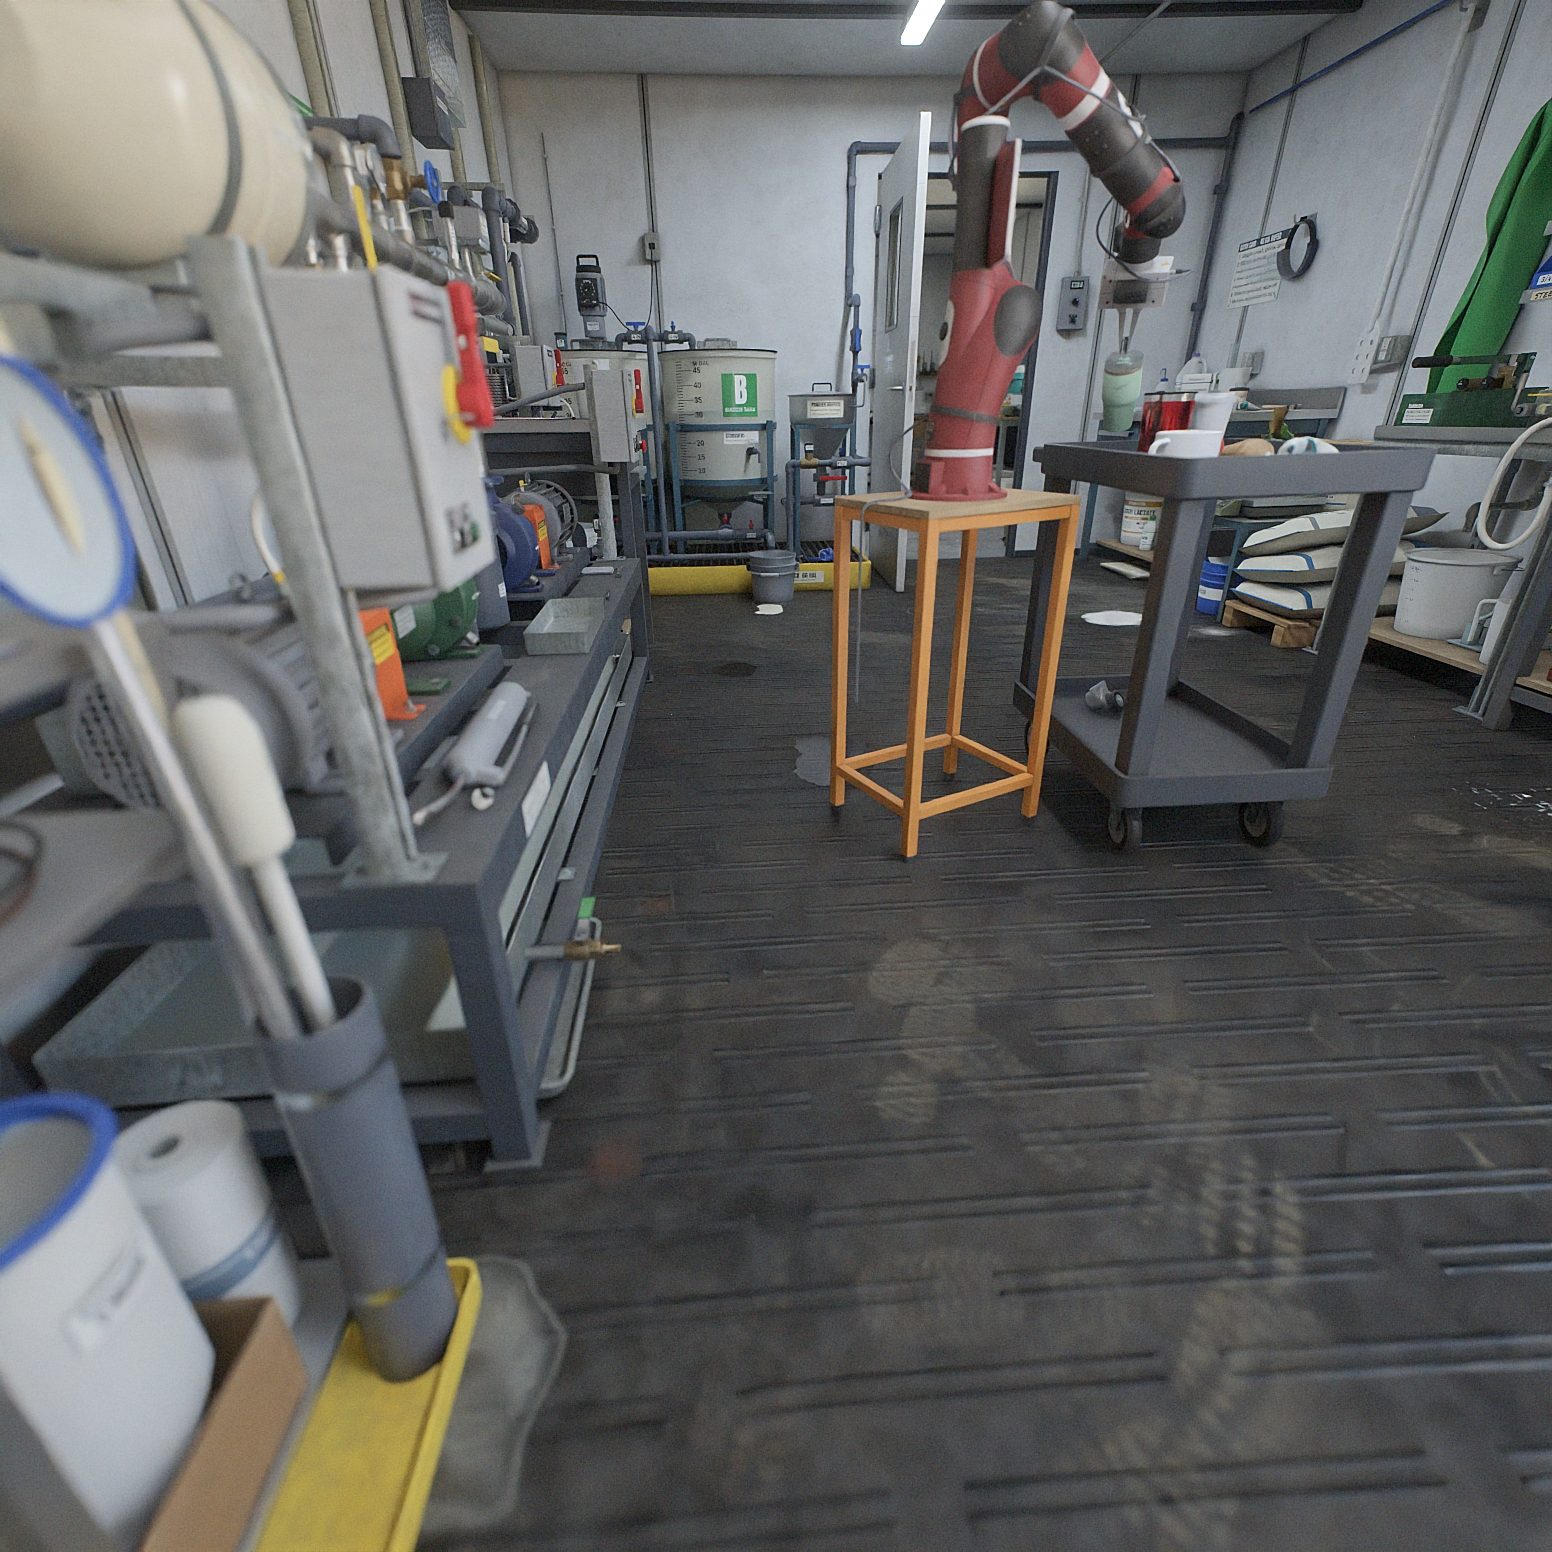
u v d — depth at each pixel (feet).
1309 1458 2.576
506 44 12.361
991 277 4.827
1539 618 7.471
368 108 8.130
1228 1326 2.920
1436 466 10.654
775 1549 2.381
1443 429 8.473
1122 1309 2.970
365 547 2.475
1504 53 9.730
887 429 14.371
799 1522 2.434
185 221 2.592
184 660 2.698
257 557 5.741
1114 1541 2.394
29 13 2.220
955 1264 3.121
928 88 13.791
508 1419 2.685
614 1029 4.306
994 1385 2.750
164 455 4.864
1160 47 12.935
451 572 2.552
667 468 15.957
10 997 3.712
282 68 6.534
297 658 3.161
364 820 2.848
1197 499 4.628
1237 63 13.683
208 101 2.495
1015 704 7.285
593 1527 2.433
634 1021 4.359
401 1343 2.674
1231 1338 2.884
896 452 13.650
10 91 2.264
